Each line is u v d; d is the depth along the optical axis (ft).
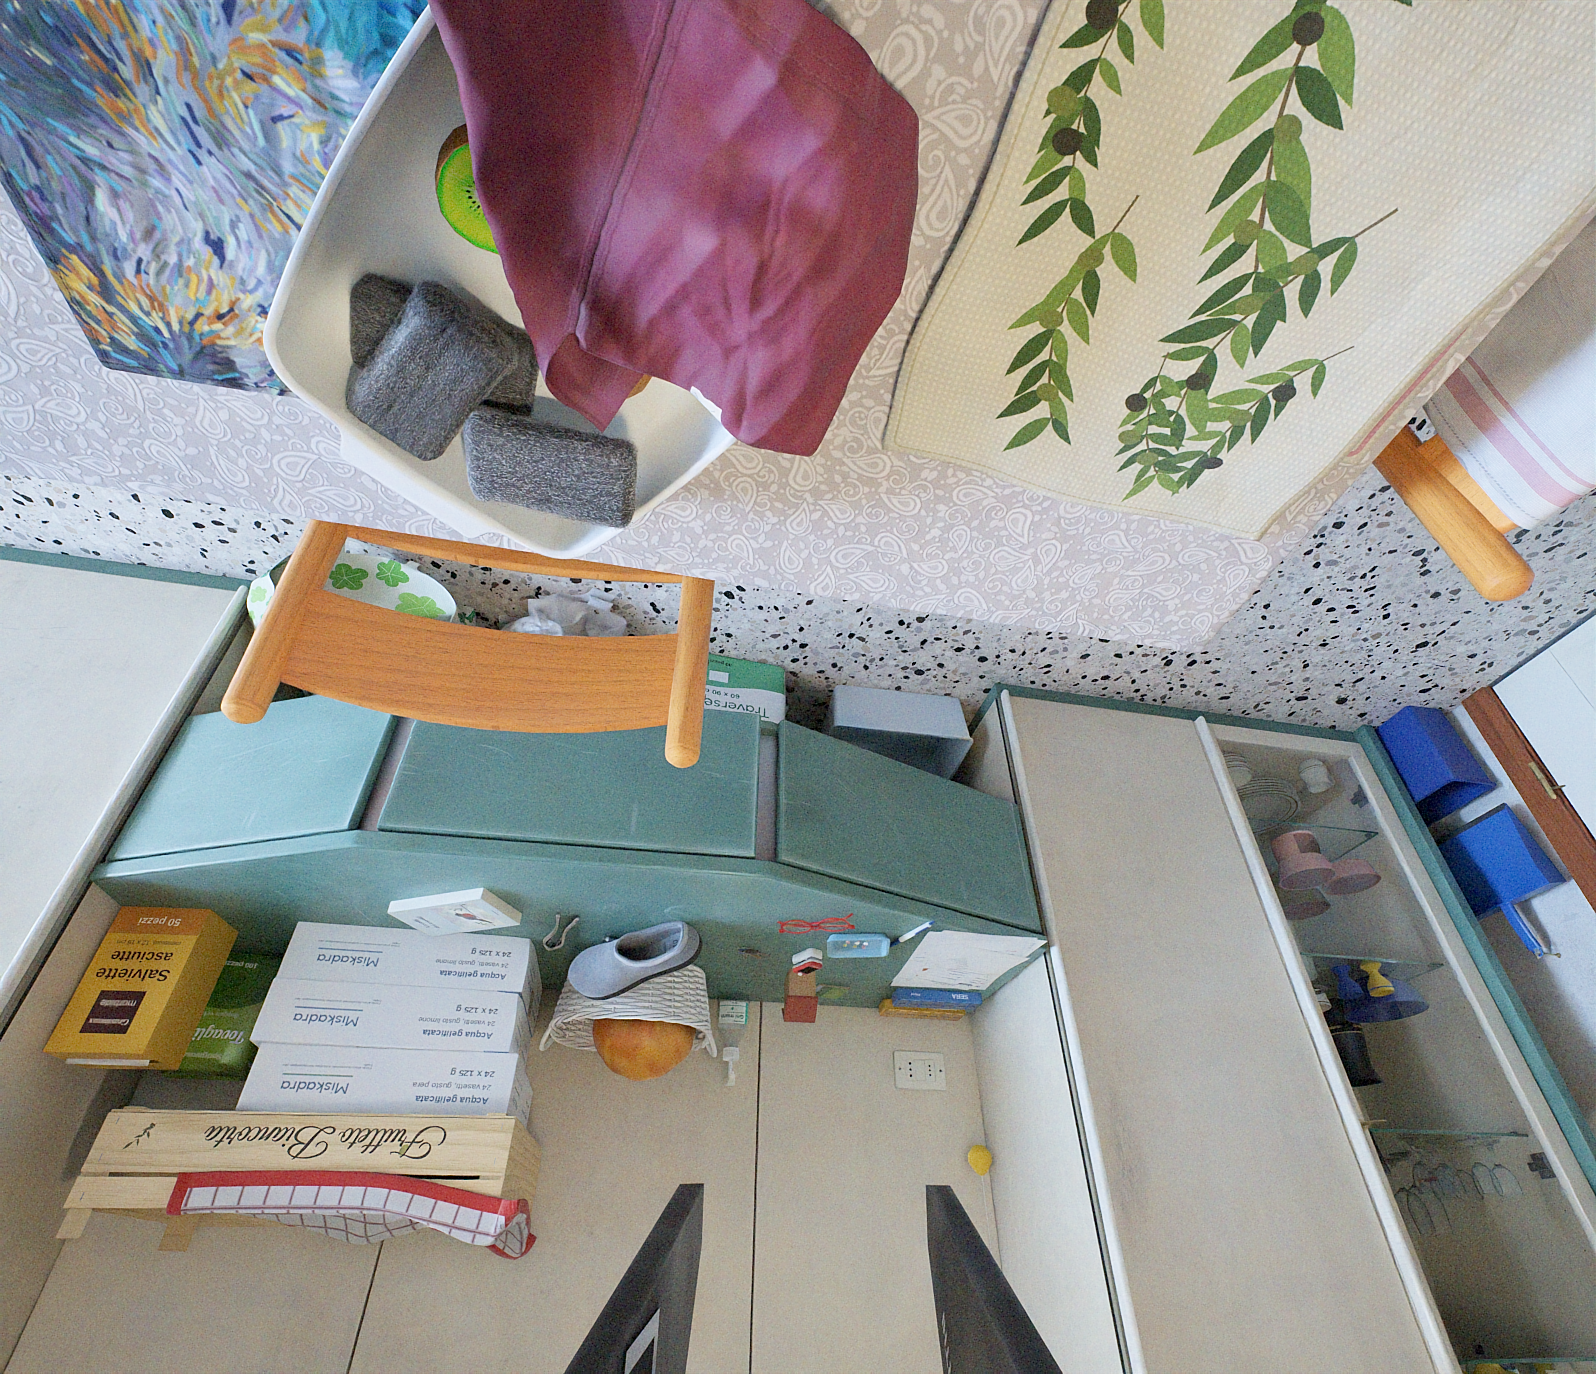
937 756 6.990
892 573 2.079
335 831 3.927
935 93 1.263
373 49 1.212
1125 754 6.187
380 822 3.917
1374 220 1.391
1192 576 2.100
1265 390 1.644
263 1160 3.766
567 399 1.499
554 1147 4.985
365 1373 4.198
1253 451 1.755
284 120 1.283
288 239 1.424
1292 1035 5.040
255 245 1.432
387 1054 4.246
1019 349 1.564
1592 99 1.248
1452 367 1.638
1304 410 1.675
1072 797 5.815
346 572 5.144
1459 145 1.302
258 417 1.708
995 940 4.826
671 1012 4.819
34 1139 3.956
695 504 1.901
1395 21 1.175
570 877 4.112
